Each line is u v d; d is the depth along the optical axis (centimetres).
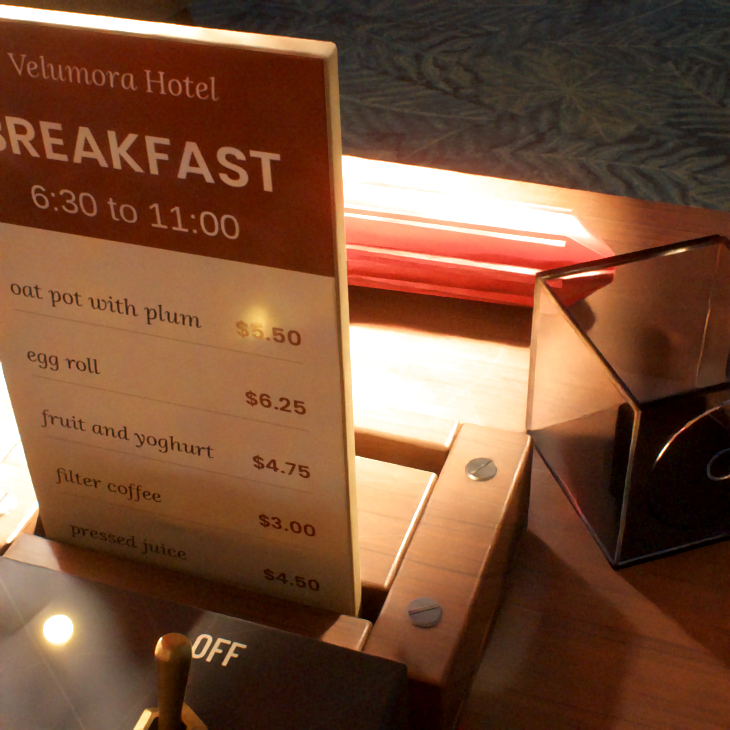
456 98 269.3
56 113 29.6
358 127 260.3
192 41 27.3
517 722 39.1
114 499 37.8
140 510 37.7
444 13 305.2
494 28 297.3
